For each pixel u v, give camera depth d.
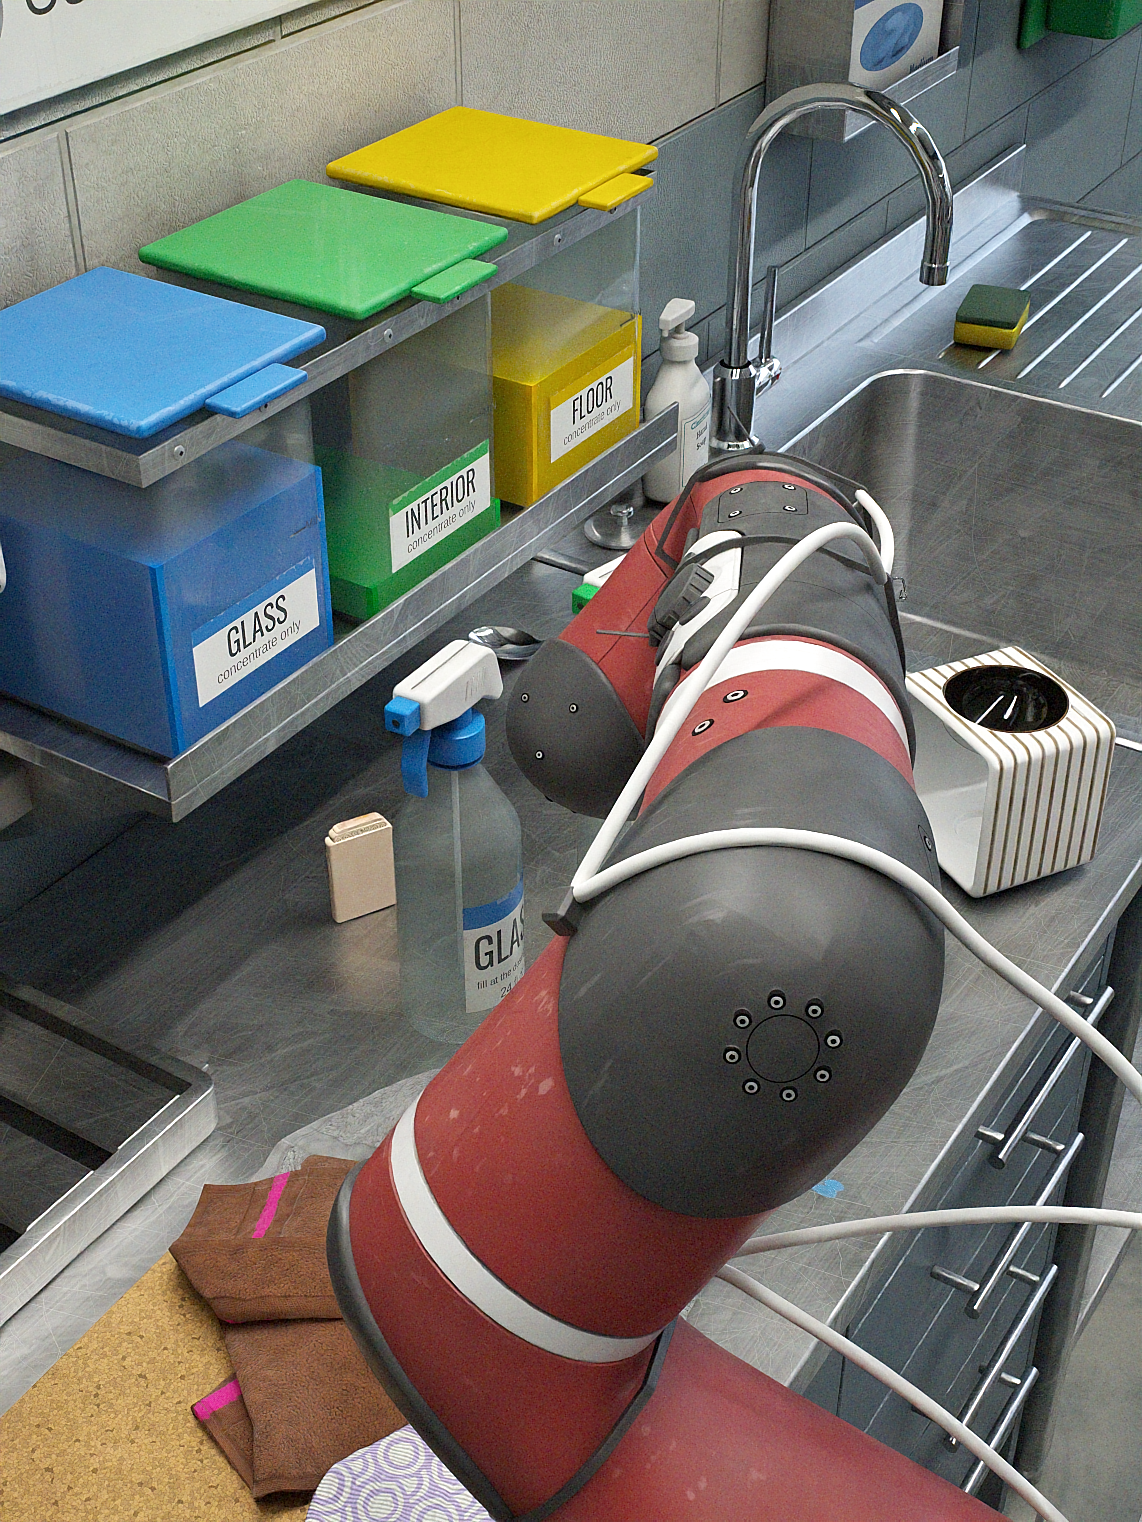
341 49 1.403
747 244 1.876
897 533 2.234
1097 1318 2.256
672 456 1.861
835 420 2.073
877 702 0.674
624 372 1.490
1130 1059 1.773
